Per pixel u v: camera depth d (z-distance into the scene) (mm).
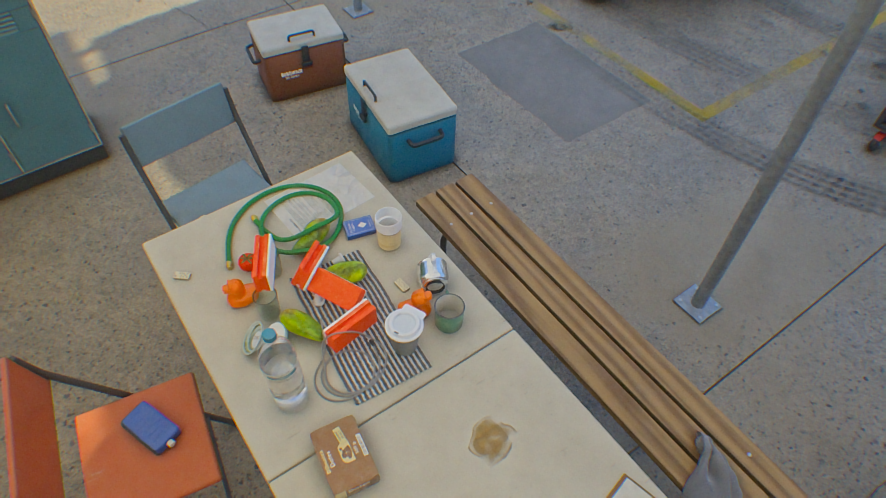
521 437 1573
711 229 3014
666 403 1953
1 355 2533
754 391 2475
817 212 3095
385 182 3186
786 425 2385
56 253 2872
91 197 3098
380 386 1652
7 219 3000
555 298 2201
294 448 1548
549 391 1654
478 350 1735
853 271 2875
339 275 1821
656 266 2867
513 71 3798
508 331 1775
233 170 2560
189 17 4144
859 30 1675
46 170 3123
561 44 3988
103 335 2601
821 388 2485
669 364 2041
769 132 3476
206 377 2487
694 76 3795
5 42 2615
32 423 1566
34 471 1480
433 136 3074
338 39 3467
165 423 1837
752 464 1832
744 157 3342
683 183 3210
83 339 2587
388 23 4117
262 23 3486
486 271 2272
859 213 3095
